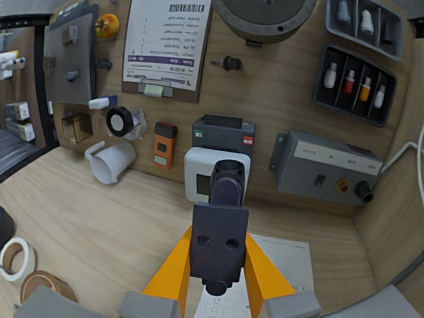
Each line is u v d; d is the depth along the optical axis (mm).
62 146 606
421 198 179
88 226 317
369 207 350
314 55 285
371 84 267
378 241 274
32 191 348
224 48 324
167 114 422
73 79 369
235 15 204
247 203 462
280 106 352
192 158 329
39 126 514
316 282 258
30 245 198
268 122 374
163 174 513
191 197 372
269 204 465
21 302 86
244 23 204
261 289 58
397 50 197
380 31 205
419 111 201
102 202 391
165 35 329
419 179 177
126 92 420
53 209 324
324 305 211
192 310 213
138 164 522
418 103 202
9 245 161
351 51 235
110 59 384
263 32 204
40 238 242
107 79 414
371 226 319
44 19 318
